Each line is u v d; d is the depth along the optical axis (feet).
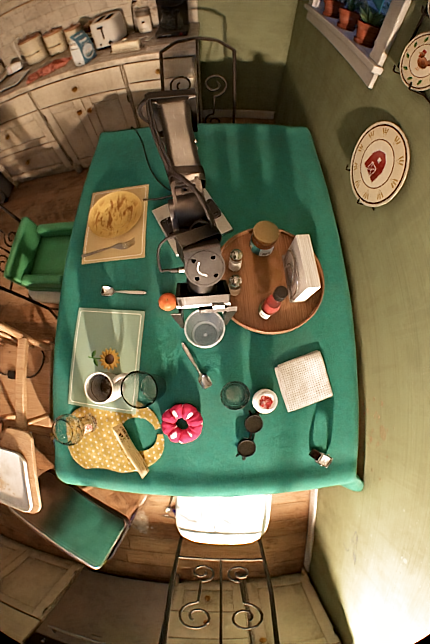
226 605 2.686
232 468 2.099
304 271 1.986
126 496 3.381
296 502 4.084
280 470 2.081
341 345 2.341
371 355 2.726
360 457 2.710
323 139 3.518
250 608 2.575
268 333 2.269
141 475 1.889
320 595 2.654
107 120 4.331
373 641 0.999
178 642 1.760
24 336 2.333
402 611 0.980
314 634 1.742
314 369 2.284
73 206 5.592
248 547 3.841
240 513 2.781
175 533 3.925
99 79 3.291
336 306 2.431
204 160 2.881
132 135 3.013
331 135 3.216
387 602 1.241
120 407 2.203
